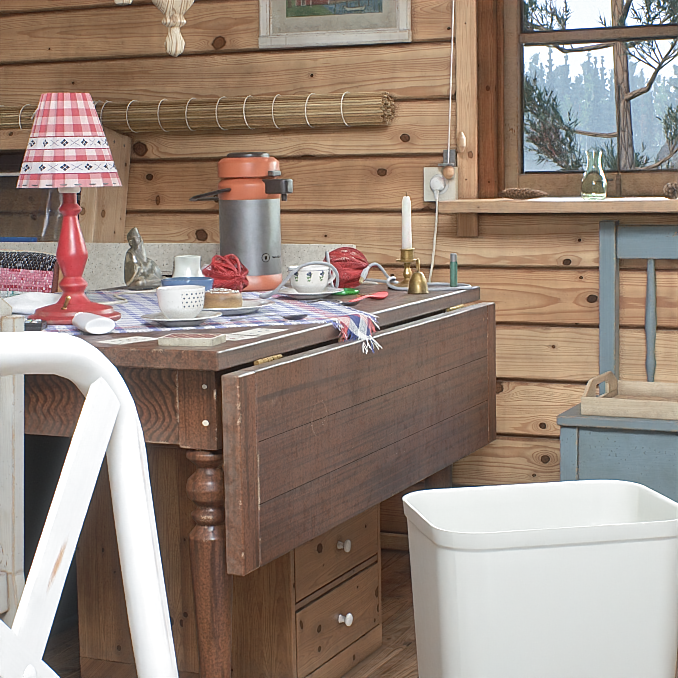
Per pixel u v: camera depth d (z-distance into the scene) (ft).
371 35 12.523
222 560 7.670
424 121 12.491
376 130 12.676
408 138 12.566
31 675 3.677
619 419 10.747
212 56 13.248
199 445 7.590
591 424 10.832
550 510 7.918
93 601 9.758
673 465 10.693
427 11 12.368
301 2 12.792
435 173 12.387
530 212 11.628
